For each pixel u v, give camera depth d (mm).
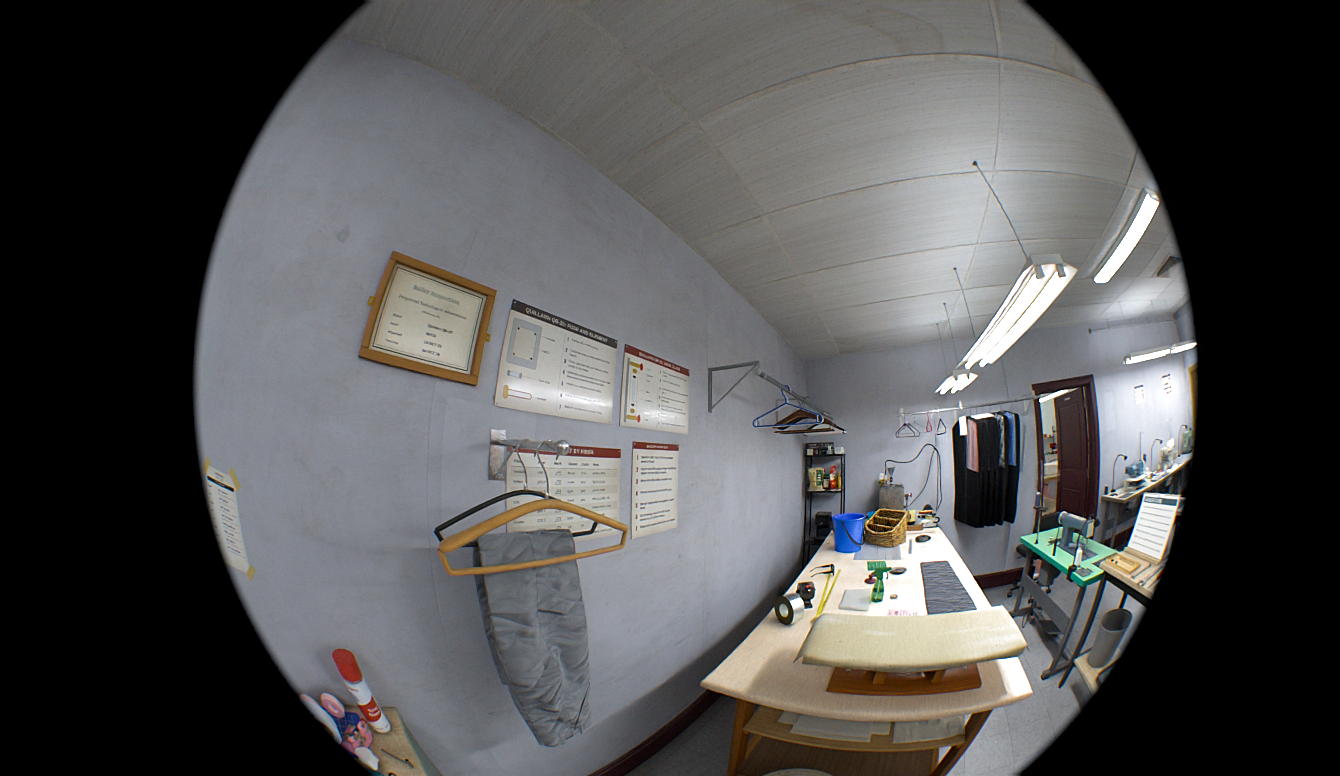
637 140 924
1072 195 463
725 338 1836
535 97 655
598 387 997
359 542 319
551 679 410
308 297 256
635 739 753
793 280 1906
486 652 487
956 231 1149
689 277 1567
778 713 698
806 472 3012
